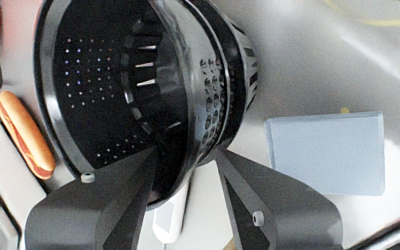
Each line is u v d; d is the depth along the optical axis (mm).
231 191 123
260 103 192
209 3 138
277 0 166
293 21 165
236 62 140
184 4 128
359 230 176
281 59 175
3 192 374
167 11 96
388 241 229
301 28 163
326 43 158
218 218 243
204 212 250
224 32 139
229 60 141
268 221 75
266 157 201
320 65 163
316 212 73
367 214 171
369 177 154
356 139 153
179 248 285
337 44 155
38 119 383
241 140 208
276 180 95
